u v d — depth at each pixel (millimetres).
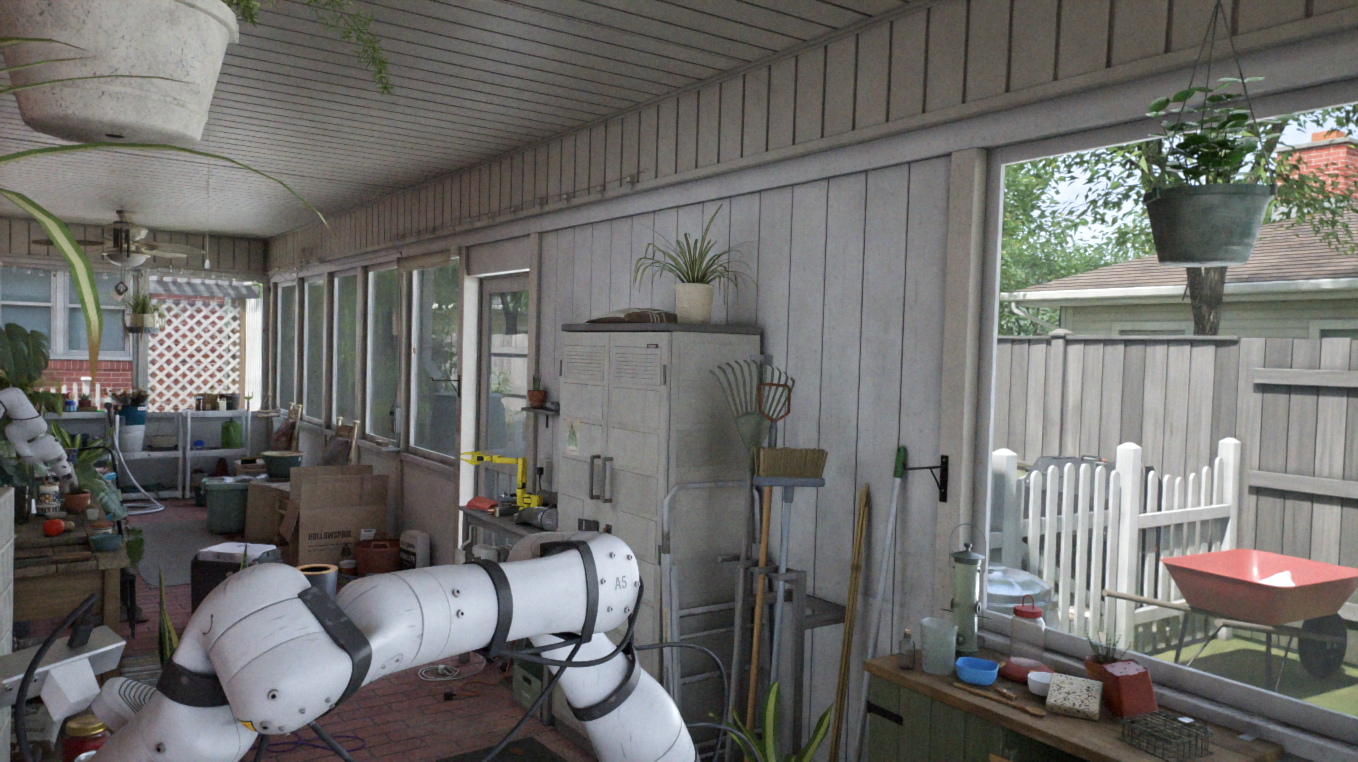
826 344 3355
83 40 901
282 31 3388
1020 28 2637
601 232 4648
